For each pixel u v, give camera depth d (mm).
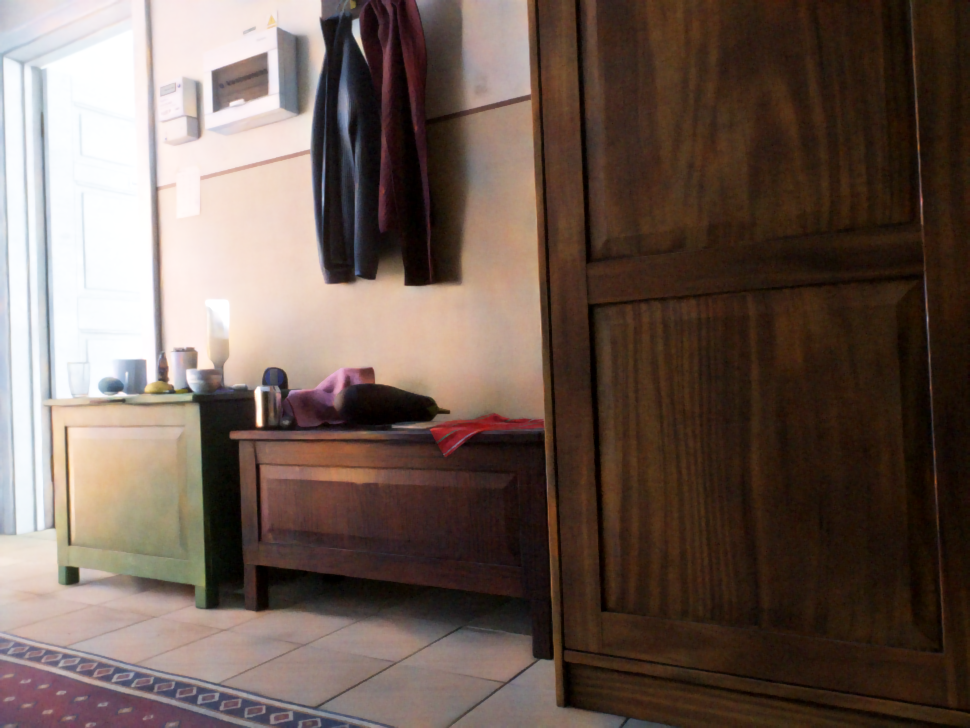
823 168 1119
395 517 1749
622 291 1274
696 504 1214
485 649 1635
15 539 3118
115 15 2947
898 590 1072
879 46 1082
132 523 2165
